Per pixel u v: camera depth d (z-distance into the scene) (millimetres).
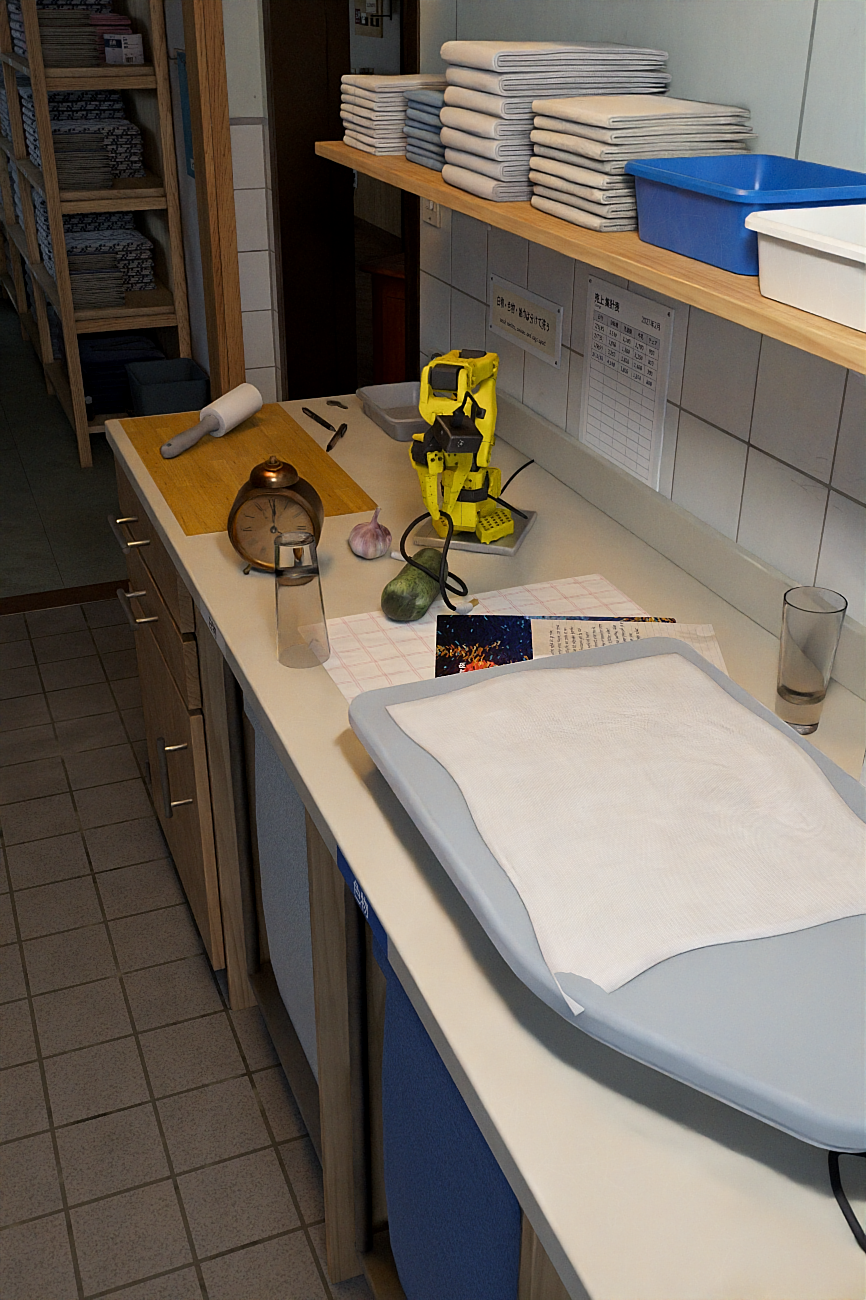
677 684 1208
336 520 1770
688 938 890
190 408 4182
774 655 1429
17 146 4770
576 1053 900
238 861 1952
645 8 1529
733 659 1420
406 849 1107
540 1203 792
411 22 2171
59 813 2630
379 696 1187
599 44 1500
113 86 3975
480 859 970
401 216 7845
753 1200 793
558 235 1278
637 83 1449
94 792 2698
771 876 952
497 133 1417
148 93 4340
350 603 1538
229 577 1601
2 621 3401
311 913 1416
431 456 1466
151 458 1985
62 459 4529
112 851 2518
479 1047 904
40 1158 1867
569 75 1415
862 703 1336
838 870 959
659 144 1262
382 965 1315
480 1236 1193
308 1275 1703
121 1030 2094
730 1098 789
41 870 2463
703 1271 749
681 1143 831
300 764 1225
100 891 2409
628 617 1507
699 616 1514
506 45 1413
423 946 997
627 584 1592
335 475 1925
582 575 1615
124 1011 2132
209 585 1579
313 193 3122
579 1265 752
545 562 1650
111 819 2613
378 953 1323
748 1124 845
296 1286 1689
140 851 2519
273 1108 1953
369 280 7201
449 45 1483
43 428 4833
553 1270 928
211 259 3229
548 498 1851
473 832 1000
